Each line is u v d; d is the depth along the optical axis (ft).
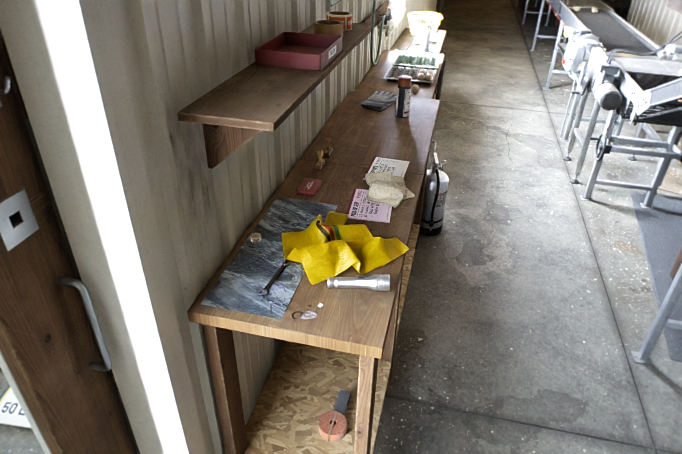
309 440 5.731
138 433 4.499
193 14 3.651
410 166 6.468
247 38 4.494
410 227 5.234
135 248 3.260
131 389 4.146
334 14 6.051
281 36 5.073
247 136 3.848
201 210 4.247
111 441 4.333
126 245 3.265
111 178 2.996
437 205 10.043
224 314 4.059
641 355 7.586
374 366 4.154
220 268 4.570
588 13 17.275
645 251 10.142
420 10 20.586
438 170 9.901
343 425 5.767
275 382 6.423
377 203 5.605
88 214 3.199
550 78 19.142
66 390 3.674
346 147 6.932
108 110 2.797
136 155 3.114
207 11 3.855
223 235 4.711
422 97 9.165
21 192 3.017
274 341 6.890
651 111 10.351
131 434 4.710
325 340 3.879
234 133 3.861
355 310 4.136
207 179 4.273
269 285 4.340
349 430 5.854
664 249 10.205
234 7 4.289
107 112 2.791
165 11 3.317
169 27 3.391
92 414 4.019
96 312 3.713
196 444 4.640
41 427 3.590
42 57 2.666
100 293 3.585
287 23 5.582
